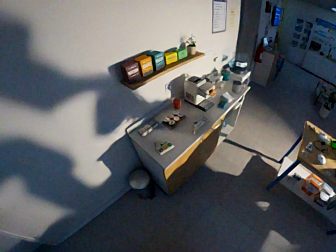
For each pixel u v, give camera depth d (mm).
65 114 810
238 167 1895
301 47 3716
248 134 2250
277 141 2077
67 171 1020
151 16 840
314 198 1163
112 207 1698
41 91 627
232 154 2046
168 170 1173
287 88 3082
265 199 1529
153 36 954
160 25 932
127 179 1707
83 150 1051
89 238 1415
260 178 1731
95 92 894
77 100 828
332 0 1121
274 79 3327
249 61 2838
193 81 1302
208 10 1135
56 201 1052
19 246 873
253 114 2545
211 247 1281
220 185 1766
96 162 1214
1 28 303
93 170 1233
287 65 4108
